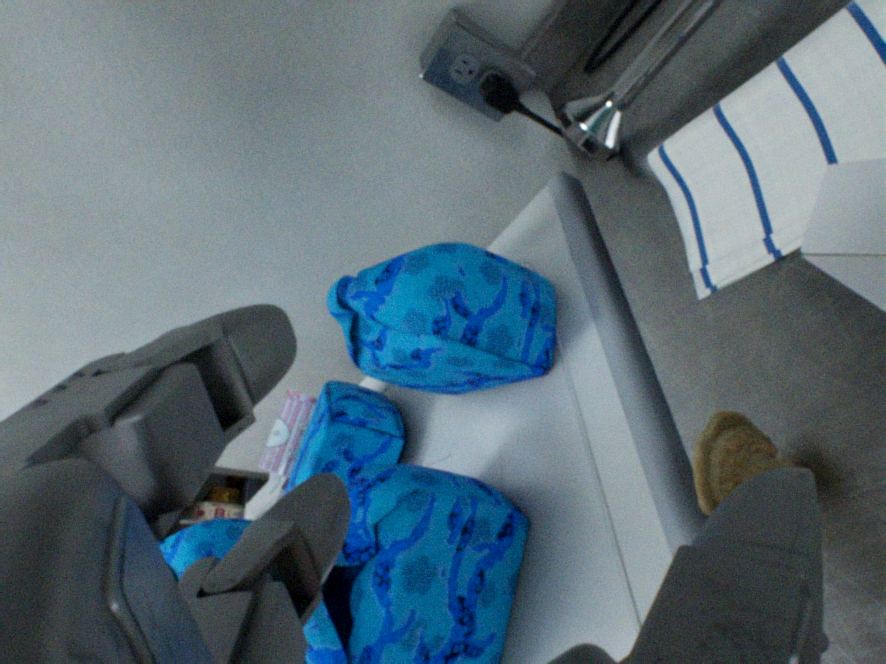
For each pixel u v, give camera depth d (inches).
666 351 17.85
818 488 13.28
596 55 24.87
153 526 3.81
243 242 33.75
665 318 18.20
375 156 29.91
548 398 24.16
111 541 2.41
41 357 40.43
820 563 2.89
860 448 12.77
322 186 31.09
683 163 18.00
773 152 16.11
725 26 19.17
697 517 17.82
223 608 4.86
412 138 29.27
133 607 2.22
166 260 34.23
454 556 20.90
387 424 31.55
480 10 24.47
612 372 21.51
